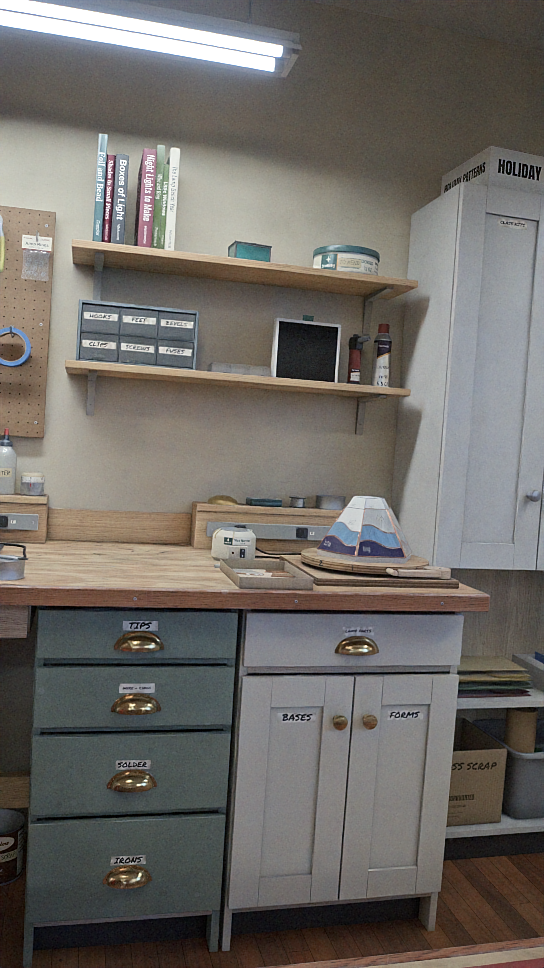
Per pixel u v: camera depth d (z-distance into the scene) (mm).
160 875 1672
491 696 2215
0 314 2083
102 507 2205
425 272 2231
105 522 2196
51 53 2096
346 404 2356
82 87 2120
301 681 1720
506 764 2287
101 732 2031
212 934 1729
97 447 2192
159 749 1654
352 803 1767
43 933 1695
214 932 1730
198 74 2192
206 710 1673
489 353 2086
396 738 1792
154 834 1663
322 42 2269
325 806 1752
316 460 2345
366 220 2335
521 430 2123
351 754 1759
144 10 1668
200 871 1693
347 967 538
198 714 1670
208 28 1692
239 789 1702
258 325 2278
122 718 1632
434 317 2158
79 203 2139
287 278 2159
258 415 2295
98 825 1634
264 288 2275
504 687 2220
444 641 1796
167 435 2236
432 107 2362
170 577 1698
